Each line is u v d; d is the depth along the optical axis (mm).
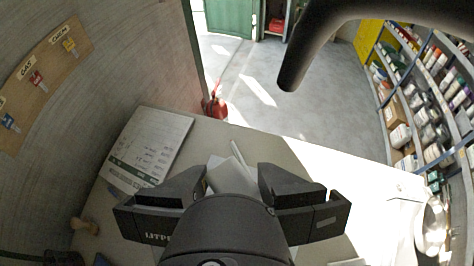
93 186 349
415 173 747
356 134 1405
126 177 352
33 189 180
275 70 1933
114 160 377
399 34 1010
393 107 1221
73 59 234
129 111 485
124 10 319
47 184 222
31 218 160
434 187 519
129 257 261
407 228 186
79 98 292
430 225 157
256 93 1733
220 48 2272
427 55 649
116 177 352
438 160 524
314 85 1778
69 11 176
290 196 87
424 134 732
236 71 1950
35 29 119
